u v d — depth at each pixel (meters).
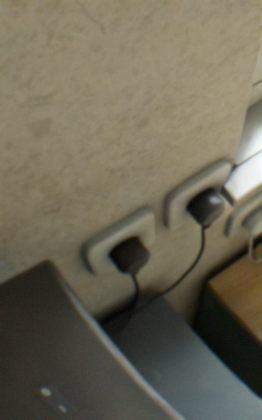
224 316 0.848
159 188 0.484
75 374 0.245
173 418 0.233
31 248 0.395
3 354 0.242
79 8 0.270
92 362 0.254
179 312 0.932
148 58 0.341
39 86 0.286
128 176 0.427
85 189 0.393
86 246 0.453
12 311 0.268
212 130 0.478
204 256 0.754
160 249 0.602
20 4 0.240
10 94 0.273
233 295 0.810
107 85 0.329
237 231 0.735
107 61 0.314
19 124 0.294
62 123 0.322
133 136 0.391
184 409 0.542
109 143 0.375
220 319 0.881
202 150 0.492
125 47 0.318
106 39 0.301
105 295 0.590
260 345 0.771
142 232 0.499
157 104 0.385
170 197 0.502
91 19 0.282
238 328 0.818
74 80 0.304
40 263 0.297
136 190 0.454
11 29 0.246
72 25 0.274
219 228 0.703
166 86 0.377
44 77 0.284
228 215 0.689
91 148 0.363
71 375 0.244
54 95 0.300
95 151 0.369
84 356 0.256
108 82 0.328
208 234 0.689
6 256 0.376
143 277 0.635
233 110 0.480
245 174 0.574
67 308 0.278
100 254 0.467
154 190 0.479
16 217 0.352
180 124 0.429
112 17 0.292
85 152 0.361
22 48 0.259
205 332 1.045
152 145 0.420
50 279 0.290
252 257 0.863
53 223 0.393
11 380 0.227
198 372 0.589
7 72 0.262
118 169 0.408
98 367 0.253
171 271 0.697
